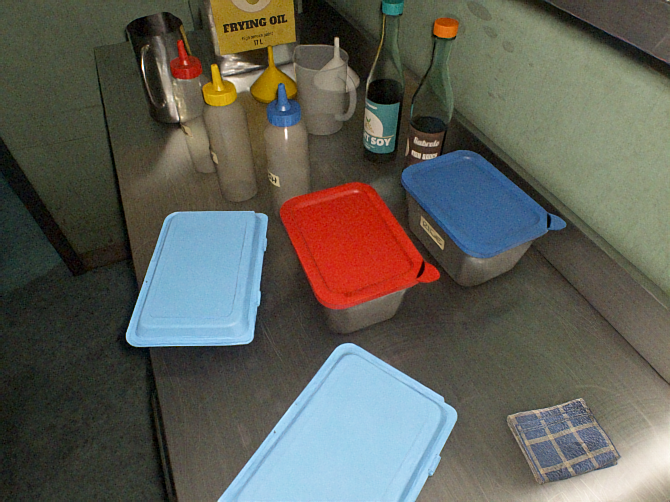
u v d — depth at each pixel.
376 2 1.002
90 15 1.208
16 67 1.220
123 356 1.537
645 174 0.545
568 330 0.629
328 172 0.858
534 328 0.631
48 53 1.229
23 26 1.165
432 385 0.574
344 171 0.861
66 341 1.575
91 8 1.199
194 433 0.533
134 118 0.979
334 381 0.511
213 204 0.798
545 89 0.645
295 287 0.677
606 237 0.625
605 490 0.494
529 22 0.635
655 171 0.533
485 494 0.491
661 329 0.561
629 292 0.588
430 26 0.848
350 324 0.634
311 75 1.109
